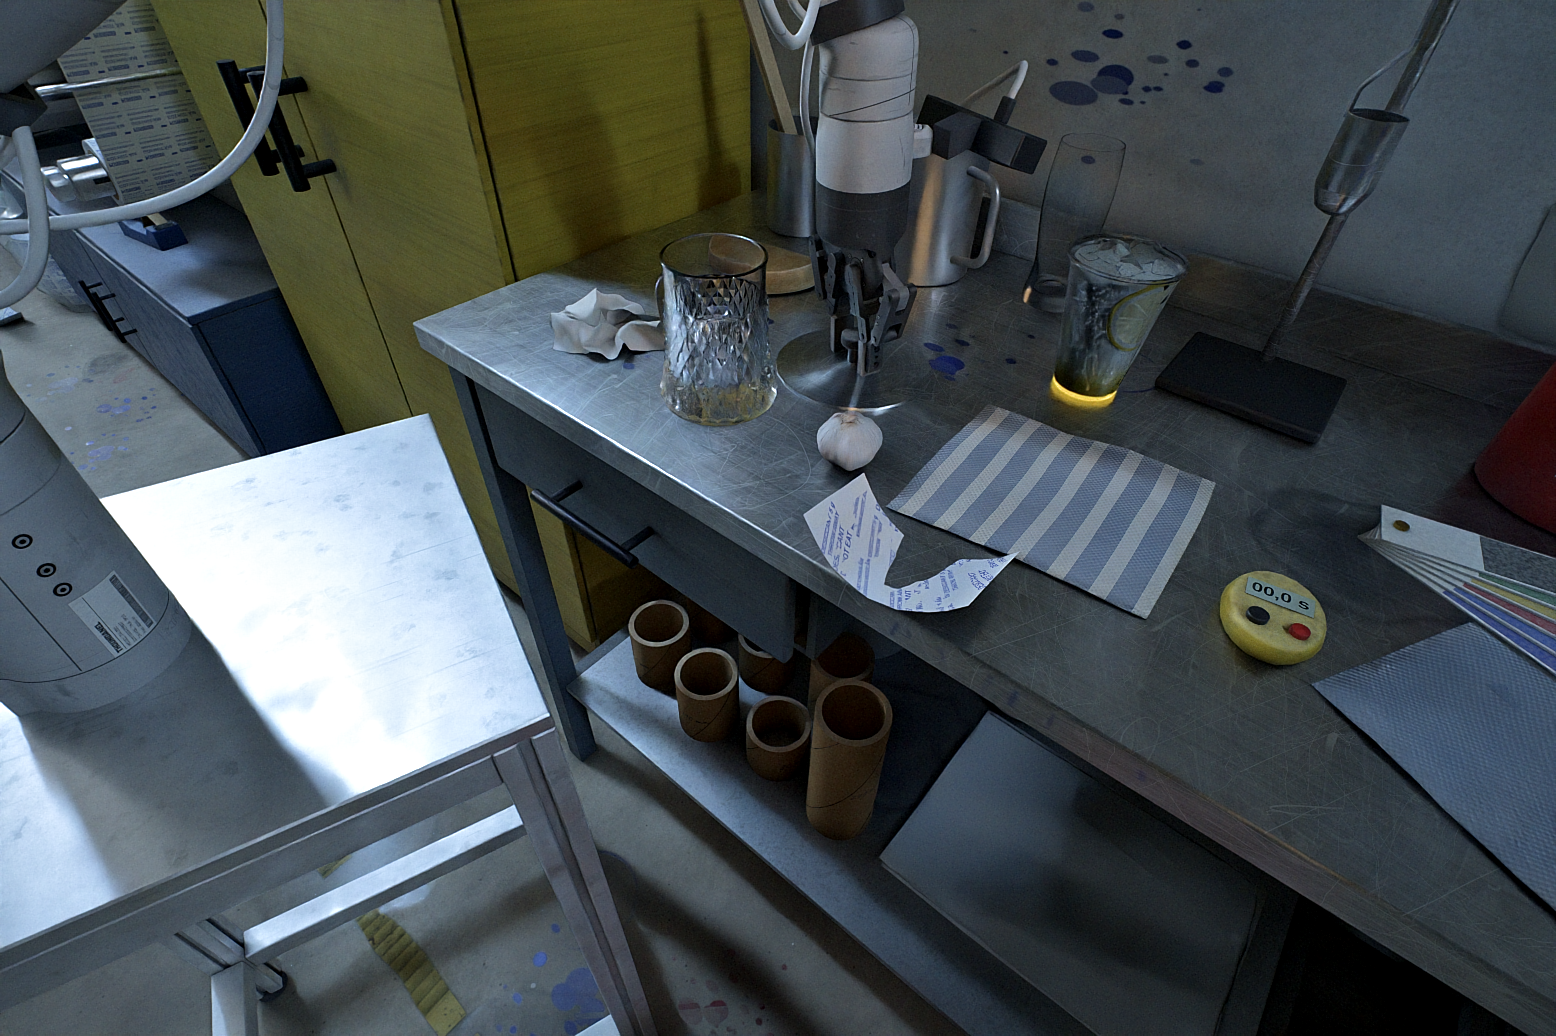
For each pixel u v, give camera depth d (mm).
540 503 703
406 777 427
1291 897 969
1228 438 643
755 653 1131
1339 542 548
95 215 346
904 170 566
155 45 1310
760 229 961
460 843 1079
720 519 571
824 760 898
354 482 616
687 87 960
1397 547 531
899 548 534
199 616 509
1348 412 677
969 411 664
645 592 1404
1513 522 569
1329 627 488
